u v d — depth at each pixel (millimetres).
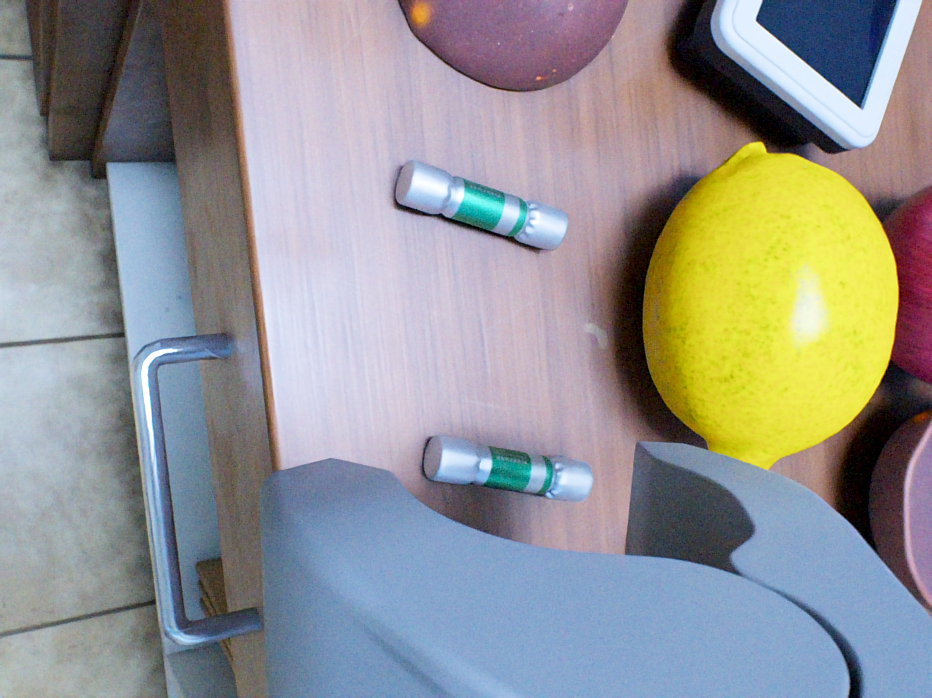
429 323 262
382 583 121
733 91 309
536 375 277
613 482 290
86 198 960
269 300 241
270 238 241
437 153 263
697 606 118
